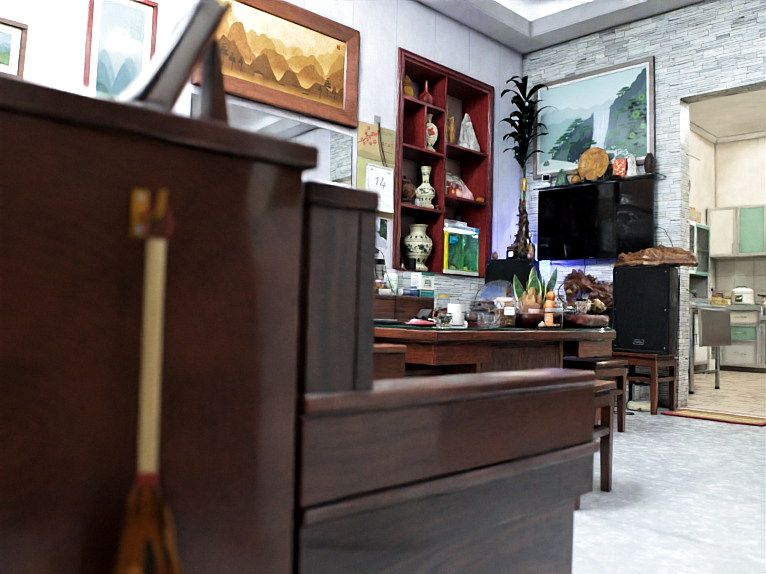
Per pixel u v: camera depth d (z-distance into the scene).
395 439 0.912
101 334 0.580
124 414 0.593
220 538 0.659
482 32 5.210
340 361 0.846
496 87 5.355
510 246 4.983
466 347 2.619
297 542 0.798
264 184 0.701
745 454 2.972
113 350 0.587
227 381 0.668
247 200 0.686
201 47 0.698
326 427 0.828
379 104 4.440
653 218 4.628
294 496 0.807
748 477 2.528
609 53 5.023
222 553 0.660
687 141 4.686
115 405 0.588
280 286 0.714
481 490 1.042
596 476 2.525
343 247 0.852
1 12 2.835
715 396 5.272
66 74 3.035
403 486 0.919
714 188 8.776
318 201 0.825
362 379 0.871
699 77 4.510
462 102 5.464
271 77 3.828
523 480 1.122
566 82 5.262
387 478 0.900
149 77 0.679
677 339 4.544
